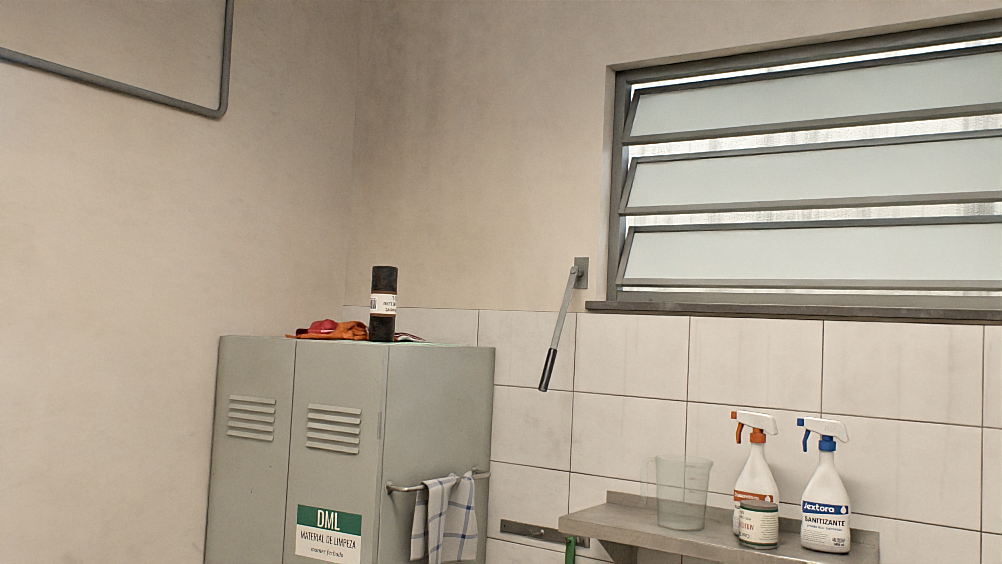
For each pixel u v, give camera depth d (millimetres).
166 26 2149
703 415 2033
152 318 2123
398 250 2574
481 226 2420
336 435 2027
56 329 1926
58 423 1932
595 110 2252
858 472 1844
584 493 2183
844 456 1861
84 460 1983
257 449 2165
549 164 2315
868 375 1847
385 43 2660
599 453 2168
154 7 2121
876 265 1918
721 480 1999
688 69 2181
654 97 2270
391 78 2637
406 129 2591
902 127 3256
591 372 2196
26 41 1867
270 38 2423
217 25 2275
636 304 2128
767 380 1959
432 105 2544
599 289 2228
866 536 1823
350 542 1980
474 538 2150
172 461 2174
